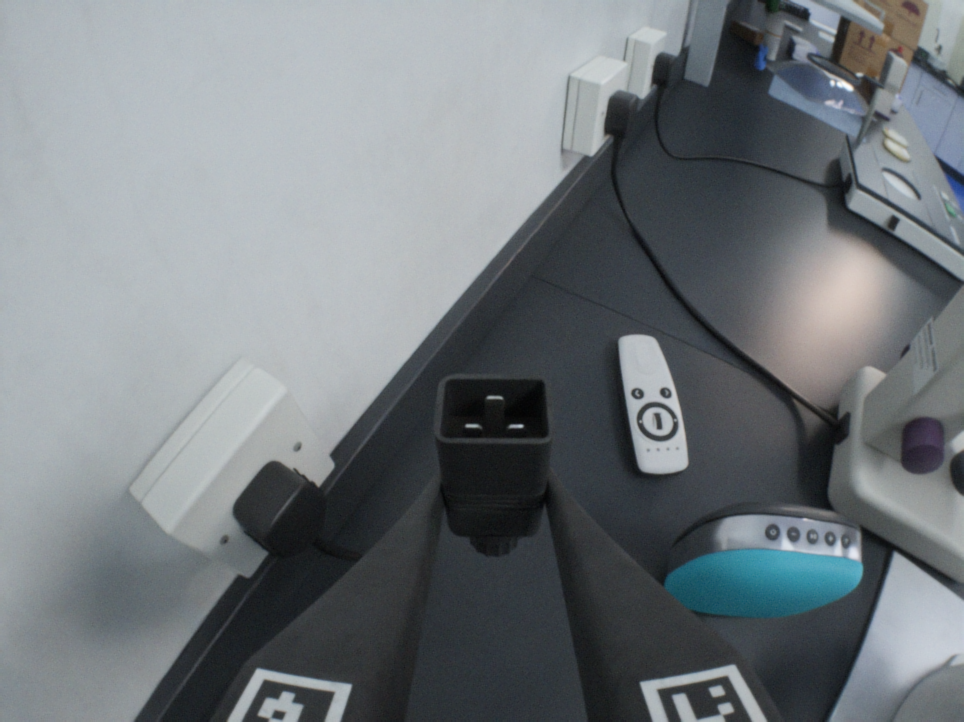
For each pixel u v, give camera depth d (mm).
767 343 462
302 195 208
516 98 347
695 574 248
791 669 271
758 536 228
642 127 722
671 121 757
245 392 200
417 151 272
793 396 417
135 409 165
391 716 66
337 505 332
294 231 214
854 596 298
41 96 80
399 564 105
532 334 467
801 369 442
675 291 497
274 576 286
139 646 197
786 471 376
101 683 168
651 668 64
